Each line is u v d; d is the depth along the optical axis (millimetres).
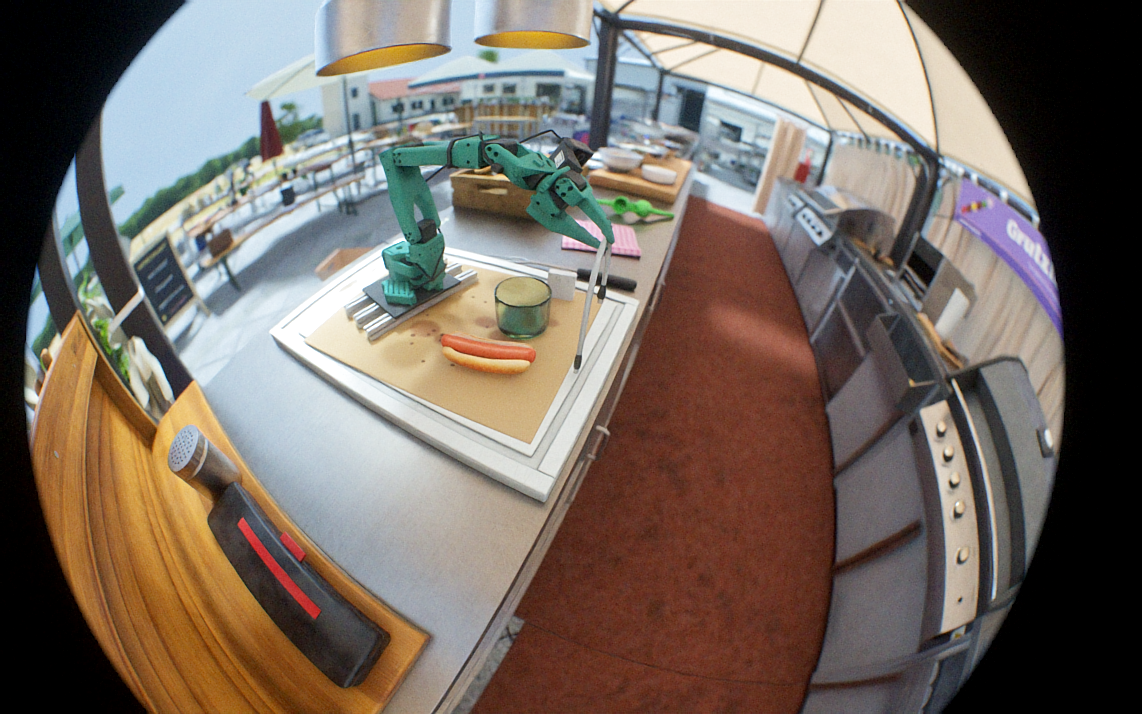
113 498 92
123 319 247
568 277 526
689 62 2806
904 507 624
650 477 1301
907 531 538
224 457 269
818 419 1530
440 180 4286
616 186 1187
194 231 1809
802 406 1596
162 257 1301
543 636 867
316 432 384
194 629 100
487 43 346
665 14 1123
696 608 918
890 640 332
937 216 885
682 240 3031
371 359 442
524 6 229
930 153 649
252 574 192
